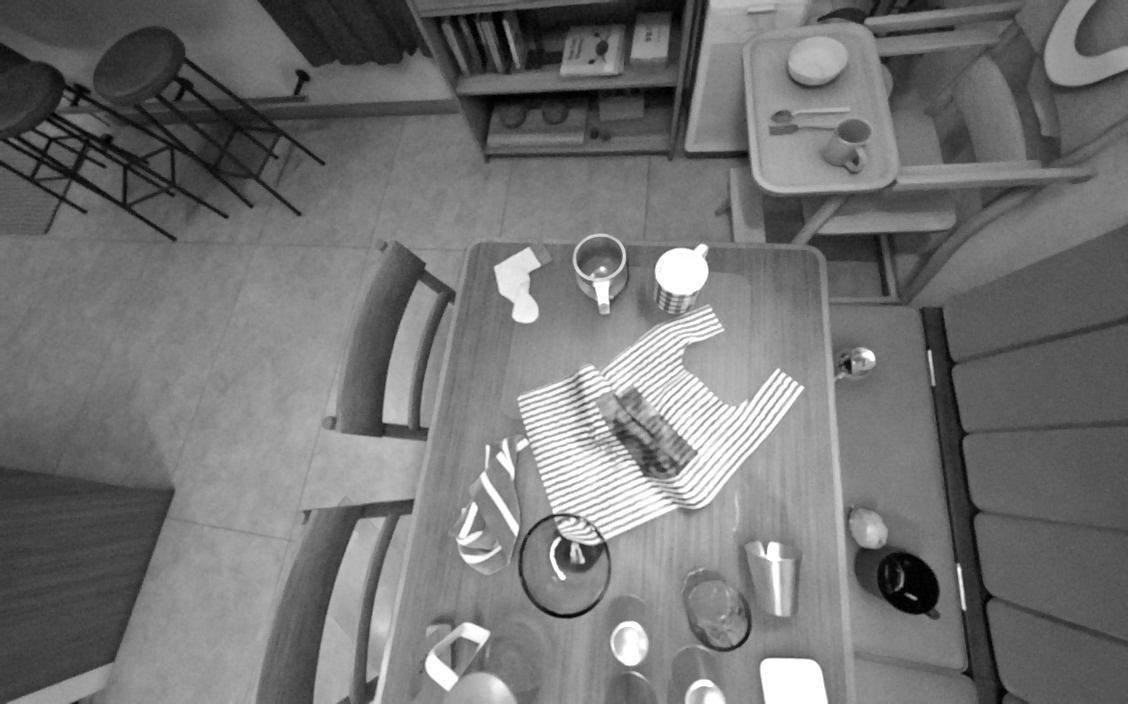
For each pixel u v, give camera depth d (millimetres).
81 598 1356
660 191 1664
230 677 1381
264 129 1799
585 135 1720
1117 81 648
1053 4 741
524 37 1518
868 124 734
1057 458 662
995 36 830
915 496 848
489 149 1779
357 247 1825
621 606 602
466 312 822
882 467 873
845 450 895
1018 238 917
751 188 1268
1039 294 713
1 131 1395
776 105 848
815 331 704
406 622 672
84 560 1357
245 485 1576
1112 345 607
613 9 1426
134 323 1901
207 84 1979
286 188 1998
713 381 702
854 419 910
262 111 2099
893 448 880
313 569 704
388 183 1905
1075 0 691
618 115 1694
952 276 1104
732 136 1534
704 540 639
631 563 645
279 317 1781
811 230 927
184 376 1770
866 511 818
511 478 698
